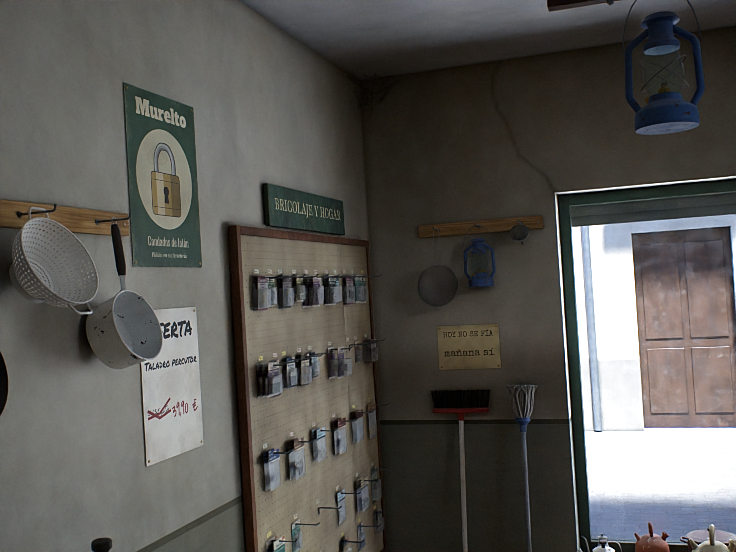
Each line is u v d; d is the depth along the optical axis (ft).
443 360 13.208
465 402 12.949
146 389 7.419
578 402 12.937
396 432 13.468
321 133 11.890
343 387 11.799
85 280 6.172
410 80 13.393
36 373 6.135
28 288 5.661
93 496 6.658
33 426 6.072
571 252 12.971
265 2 9.774
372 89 13.599
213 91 8.954
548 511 12.695
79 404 6.568
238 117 9.471
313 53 11.791
